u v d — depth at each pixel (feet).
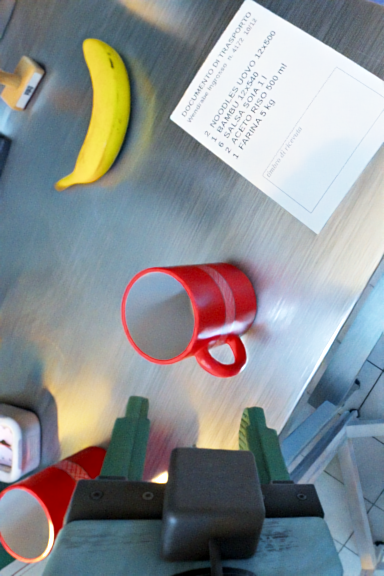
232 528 0.437
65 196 1.588
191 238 1.451
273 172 1.369
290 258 1.369
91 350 1.573
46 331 1.629
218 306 1.189
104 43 1.451
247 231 1.401
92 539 0.420
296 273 1.365
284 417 1.387
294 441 2.917
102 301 1.552
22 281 1.656
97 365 1.568
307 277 1.357
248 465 0.517
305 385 1.369
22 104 1.606
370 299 3.560
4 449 1.616
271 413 1.398
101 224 1.546
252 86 1.382
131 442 0.624
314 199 1.339
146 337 1.204
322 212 1.334
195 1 1.437
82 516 0.444
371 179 1.304
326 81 1.323
